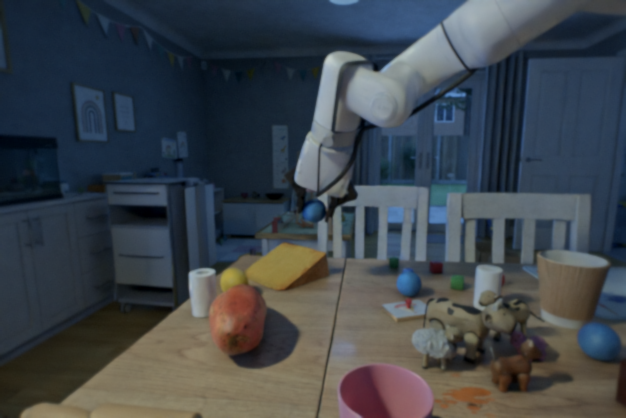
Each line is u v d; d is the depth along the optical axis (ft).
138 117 11.316
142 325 7.261
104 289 8.032
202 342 1.787
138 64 11.264
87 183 9.288
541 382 1.473
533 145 12.510
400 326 1.955
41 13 7.881
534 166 12.618
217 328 1.524
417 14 11.412
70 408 1.165
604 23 12.129
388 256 12.268
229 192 16.439
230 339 1.486
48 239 6.610
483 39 1.403
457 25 1.512
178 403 1.347
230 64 15.498
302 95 15.391
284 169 15.993
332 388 1.433
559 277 1.899
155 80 12.188
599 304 2.236
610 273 2.832
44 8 7.952
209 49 15.170
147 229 7.273
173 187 7.244
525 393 1.405
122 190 7.234
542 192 12.735
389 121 1.681
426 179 16.017
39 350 6.333
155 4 10.675
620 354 1.684
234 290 1.682
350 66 1.679
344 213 11.003
